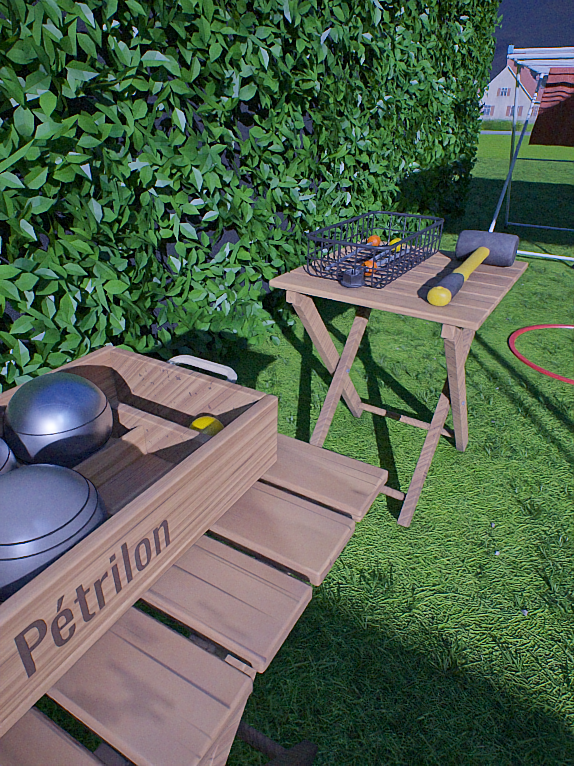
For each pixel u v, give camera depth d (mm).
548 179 5925
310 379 1452
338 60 1595
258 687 677
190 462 306
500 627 763
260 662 261
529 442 1193
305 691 674
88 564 246
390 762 602
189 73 1083
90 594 253
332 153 1644
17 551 240
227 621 280
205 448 319
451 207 3400
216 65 1107
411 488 928
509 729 624
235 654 269
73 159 869
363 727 636
